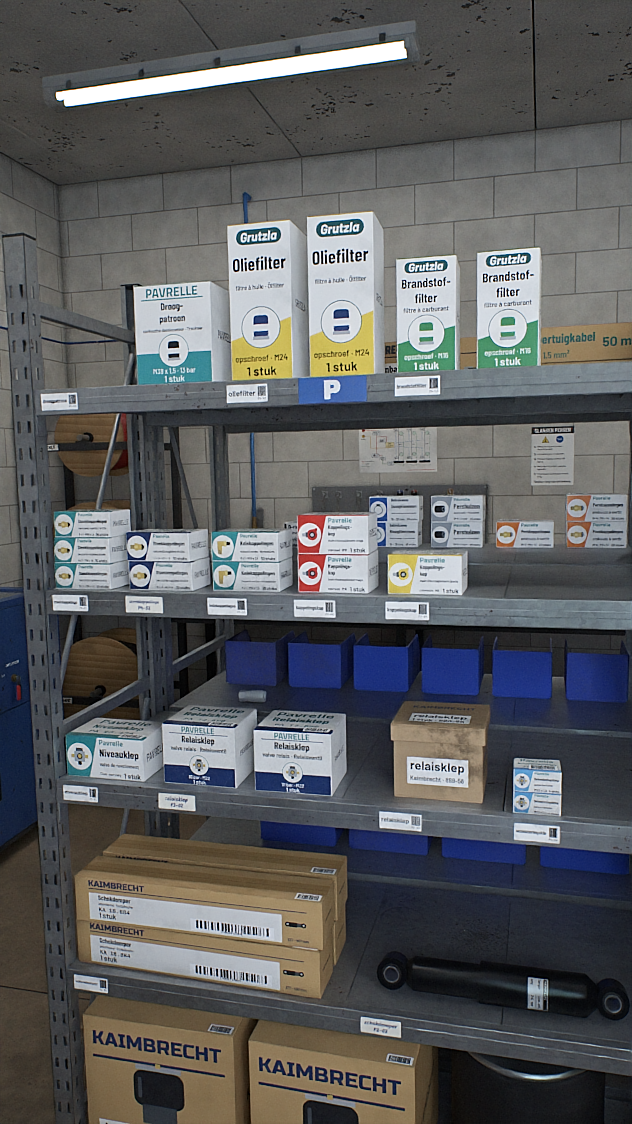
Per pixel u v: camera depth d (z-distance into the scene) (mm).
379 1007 1593
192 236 4717
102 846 3586
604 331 2024
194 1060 1713
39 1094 2161
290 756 1586
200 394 1519
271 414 1977
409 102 3864
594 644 4427
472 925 1870
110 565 1627
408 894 2011
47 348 4798
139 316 1563
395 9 3075
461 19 3153
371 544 1533
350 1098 1630
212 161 4554
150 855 1818
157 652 2134
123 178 4779
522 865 2145
